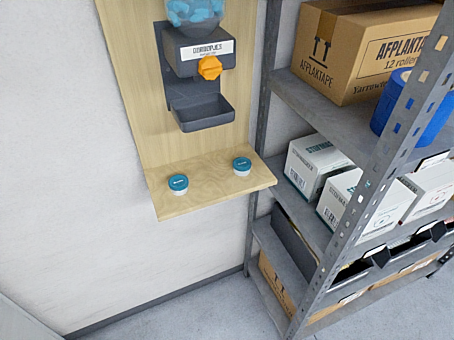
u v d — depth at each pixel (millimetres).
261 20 648
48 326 1125
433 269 1393
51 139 635
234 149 838
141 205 887
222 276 1468
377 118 513
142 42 561
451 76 341
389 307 1374
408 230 740
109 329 1307
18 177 663
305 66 657
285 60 746
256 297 1412
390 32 509
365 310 1365
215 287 1450
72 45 533
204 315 1350
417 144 484
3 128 580
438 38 321
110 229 902
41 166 668
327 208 720
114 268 1048
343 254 631
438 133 521
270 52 662
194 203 684
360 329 1303
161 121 696
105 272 1042
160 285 1270
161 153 761
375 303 1389
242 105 764
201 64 492
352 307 1261
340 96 579
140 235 982
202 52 493
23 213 733
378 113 509
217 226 1139
